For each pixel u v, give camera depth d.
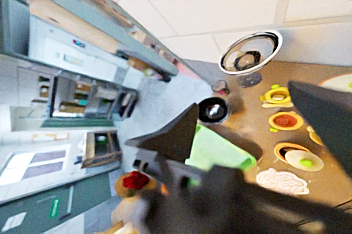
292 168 0.218
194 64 0.688
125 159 2.919
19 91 1.851
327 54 0.202
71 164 2.510
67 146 2.938
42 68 1.820
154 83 2.493
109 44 1.149
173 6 0.268
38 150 2.554
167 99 2.029
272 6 0.168
